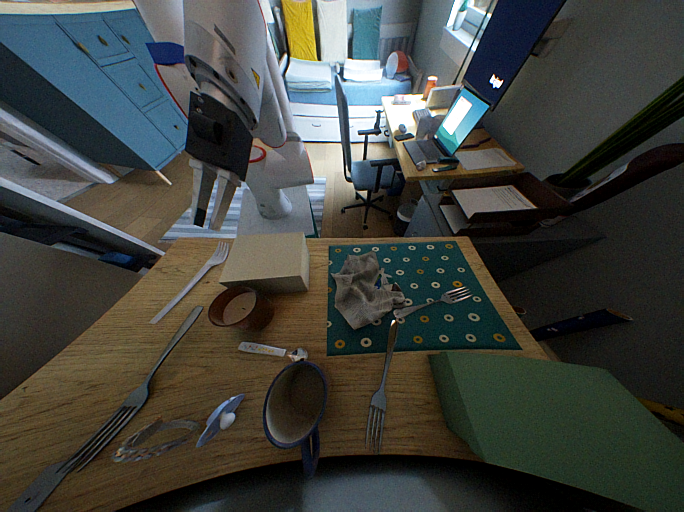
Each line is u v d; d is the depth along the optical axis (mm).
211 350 317
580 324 758
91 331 341
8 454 273
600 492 202
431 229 836
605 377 250
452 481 245
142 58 2057
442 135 1098
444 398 268
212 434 249
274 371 299
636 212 722
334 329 338
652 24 784
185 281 394
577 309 829
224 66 262
